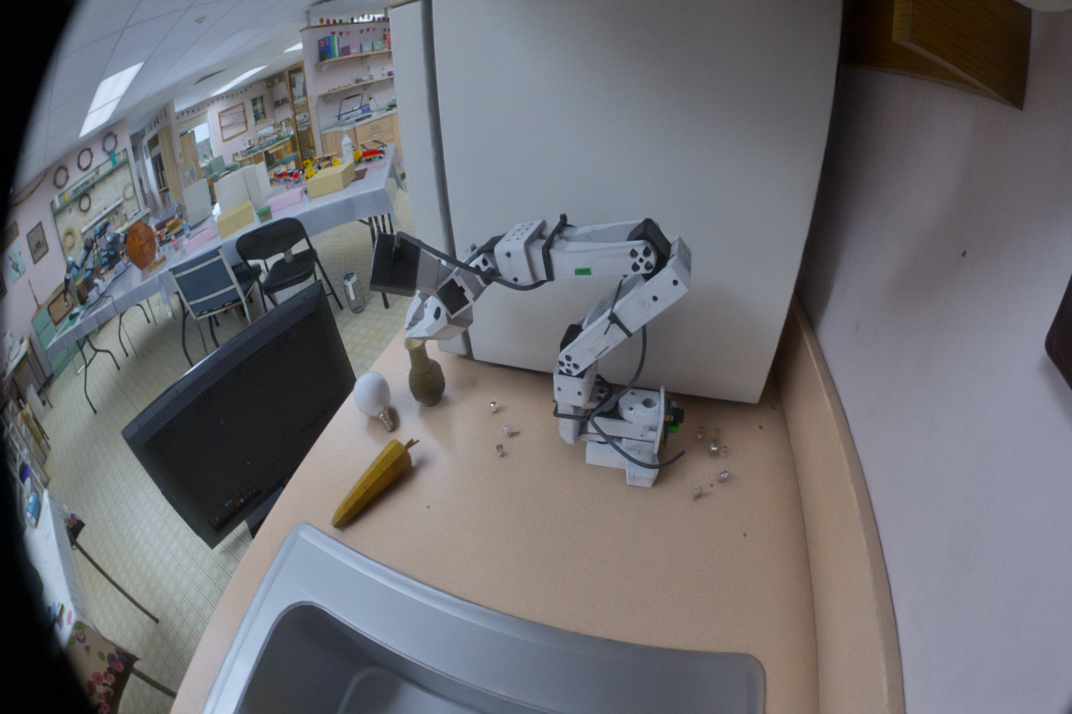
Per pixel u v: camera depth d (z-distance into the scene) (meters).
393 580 0.305
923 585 0.165
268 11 2.251
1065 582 0.051
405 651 0.257
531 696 0.242
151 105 2.685
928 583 0.161
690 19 0.267
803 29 0.244
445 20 0.300
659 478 0.410
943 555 0.155
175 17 1.109
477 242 0.430
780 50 0.261
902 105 0.233
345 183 1.988
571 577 0.327
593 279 0.425
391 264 0.297
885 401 0.267
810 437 0.379
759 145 0.311
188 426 0.819
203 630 0.738
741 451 0.433
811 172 0.310
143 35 0.940
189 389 0.820
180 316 2.363
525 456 0.431
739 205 0.346
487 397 0.499
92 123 1.339
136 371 1.745
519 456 0.431
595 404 0.390
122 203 2.518
